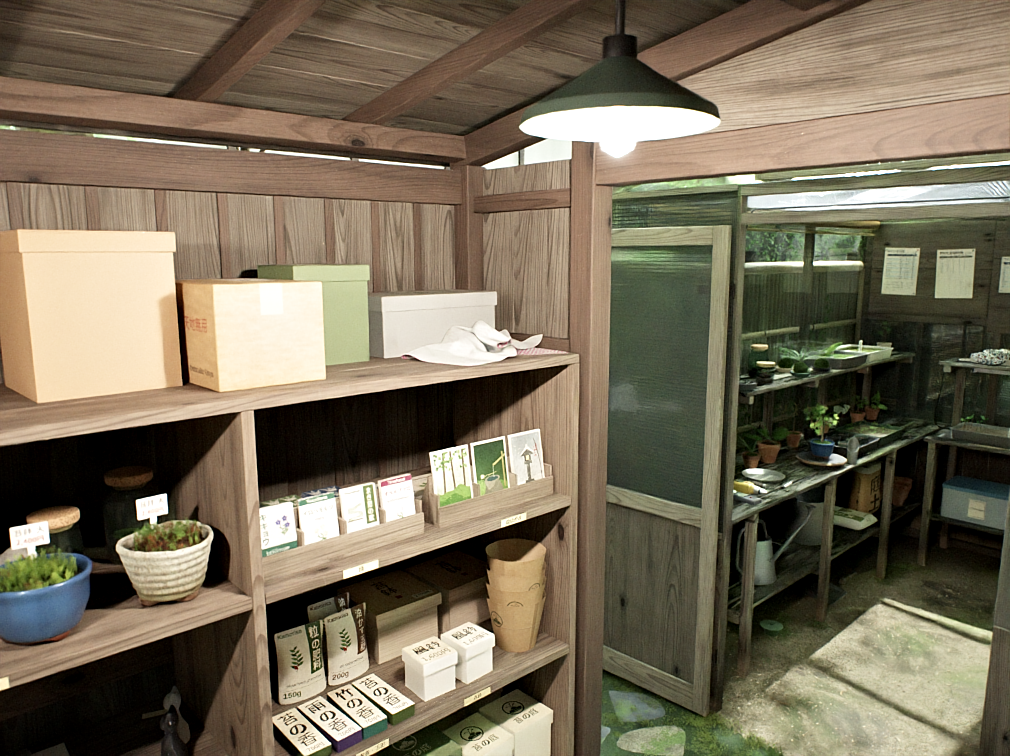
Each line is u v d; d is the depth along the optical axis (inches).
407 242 76.91
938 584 166.64
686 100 31.76
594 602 73.35
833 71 50.79
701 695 117.84
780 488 137.10
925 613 153.34
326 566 54.41
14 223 53.66
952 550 185.94
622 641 128.41
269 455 69.44
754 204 134.56
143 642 44.96
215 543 53.40
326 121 67.67
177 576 47.27
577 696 74.90
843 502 186.70
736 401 112.42
